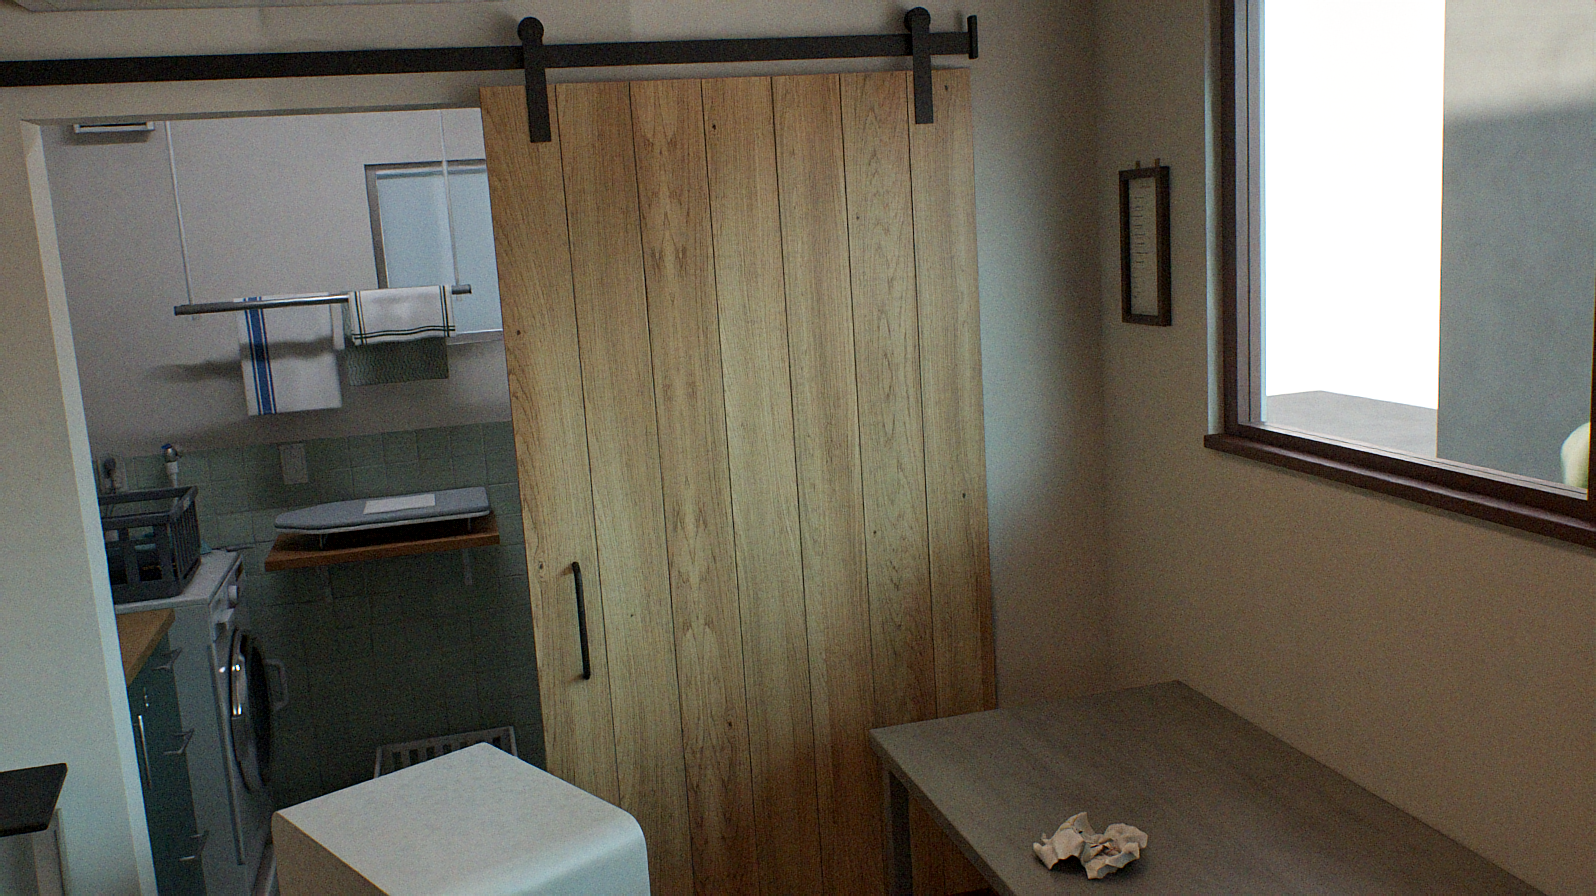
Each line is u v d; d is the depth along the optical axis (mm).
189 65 2252
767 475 2603
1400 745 2017
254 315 3797
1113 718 2450
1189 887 1833
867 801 2761
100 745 2410
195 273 3896
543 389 2468
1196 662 2565
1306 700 2235
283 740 4155
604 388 2497
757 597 2634
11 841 2396
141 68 2234
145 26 2258
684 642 2610
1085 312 2778
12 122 2229
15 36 2212
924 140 2583
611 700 2590
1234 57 2294
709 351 2537
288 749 4163
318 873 2039
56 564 2347
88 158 3781
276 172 3911
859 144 2552
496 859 1924
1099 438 2830
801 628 2668
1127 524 2774
